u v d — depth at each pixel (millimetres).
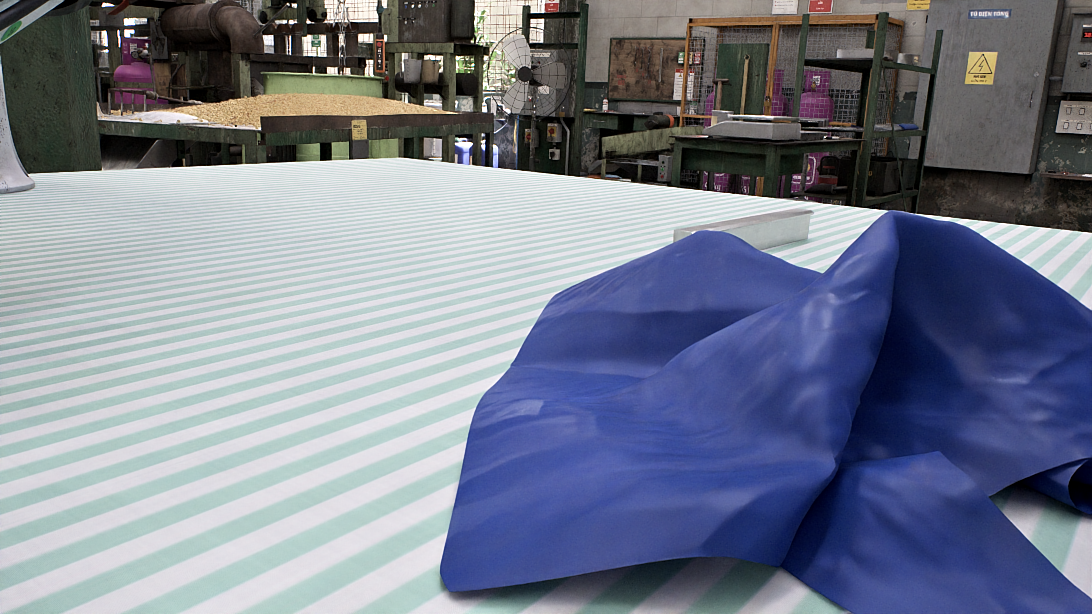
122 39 6513
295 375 341
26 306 426
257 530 222
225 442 275
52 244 582
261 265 543
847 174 5221
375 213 786
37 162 2261
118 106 3717
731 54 6285
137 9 6740
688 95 8542
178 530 221
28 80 2211
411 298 474
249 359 359
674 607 196
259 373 342
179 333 391
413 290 493
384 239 654
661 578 208
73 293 455
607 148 6577
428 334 406
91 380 326
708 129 4018
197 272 516
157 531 220
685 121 8277
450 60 7138
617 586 204
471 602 195
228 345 376
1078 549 230
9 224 652
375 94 5699
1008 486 267
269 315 428
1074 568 220
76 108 2276
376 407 311
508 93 5334
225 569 204
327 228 694
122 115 3554
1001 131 6679
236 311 433
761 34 7980
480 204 879
